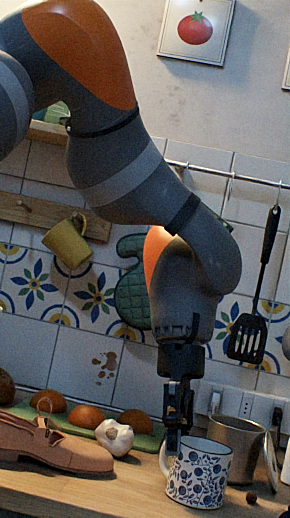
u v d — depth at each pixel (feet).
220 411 4.885
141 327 4.849
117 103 3.153
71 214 5.062
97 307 5.082
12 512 3.151
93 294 5.087
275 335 4.951
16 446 3.406
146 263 3.710
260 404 4.858
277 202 4.728
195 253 3.427
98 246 5.094
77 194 5.116
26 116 2.705
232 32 5.055
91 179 3.301
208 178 5.022
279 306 4.951
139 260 4.867
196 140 5.068
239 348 4.759
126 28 5.134
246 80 5.039
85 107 3.128
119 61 3.114
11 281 5.150
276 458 4.336
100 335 5.082
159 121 5.098
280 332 4.947
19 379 5.137
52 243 4.811
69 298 5.104
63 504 3.061
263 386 4.958
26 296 5.137
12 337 5.148
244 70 5.042
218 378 4.991
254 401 4.862
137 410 4.478
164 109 5.096
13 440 3.399
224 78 5.055
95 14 3.021
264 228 4.976
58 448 3.435
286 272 4.955
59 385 5.106
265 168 4.982
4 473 3.249
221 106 5.054
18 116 2.638
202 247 3.424
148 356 5.044
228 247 3.523
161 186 3.377
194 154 5.035
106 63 3.052
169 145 5.054
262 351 4.742
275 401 4.848
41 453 3.433
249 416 4.874
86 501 3.120
